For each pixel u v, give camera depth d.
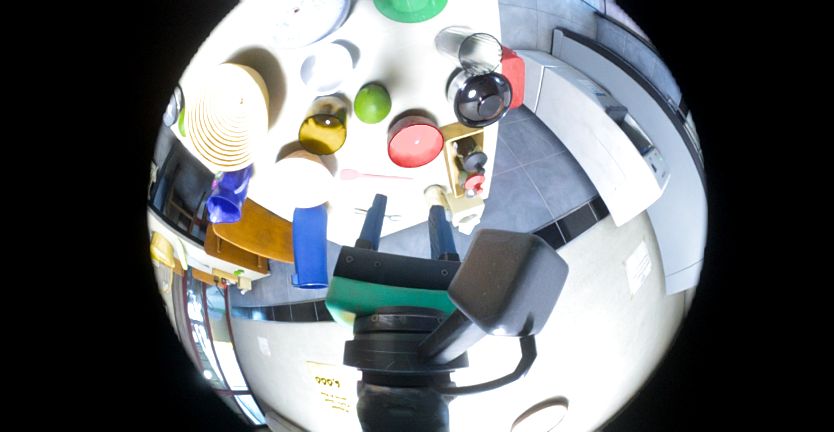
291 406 0.372
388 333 0.054
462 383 0.462
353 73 0.209
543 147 0.810
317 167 0.344
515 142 0.859
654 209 0.369
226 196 0.166
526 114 0.938
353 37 0.153
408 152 0.373
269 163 0.276
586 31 0.390
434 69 0.243
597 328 0.390
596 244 0.552
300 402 0.414
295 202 0.339
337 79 0.182
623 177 0.399
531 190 0.730
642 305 0.294
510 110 0.977
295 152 0.275
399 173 0.464
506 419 0.305
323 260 0.362
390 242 0.777
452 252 0.114
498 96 0.225
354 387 0.501
